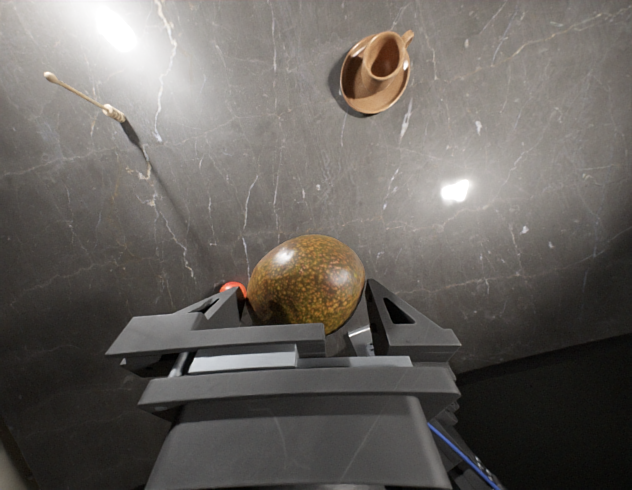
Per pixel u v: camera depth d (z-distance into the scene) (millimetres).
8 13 458
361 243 451
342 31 411
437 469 59
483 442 1310
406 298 457
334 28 412
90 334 528
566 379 1233
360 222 447
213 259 483
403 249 446
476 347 457
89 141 474
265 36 423
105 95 461
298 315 116
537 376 1243
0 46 467
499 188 419
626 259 418
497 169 416
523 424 1279
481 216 427
